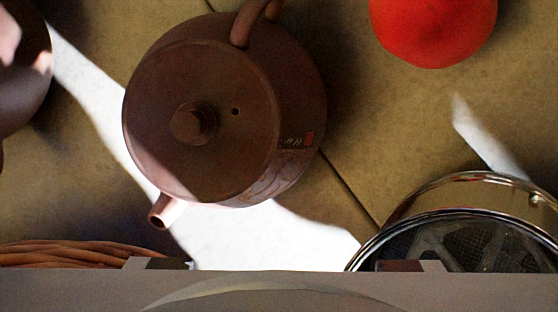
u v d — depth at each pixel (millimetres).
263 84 439
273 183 463
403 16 449
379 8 458
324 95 482
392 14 452
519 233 456
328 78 511
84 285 174
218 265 540
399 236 470
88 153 547
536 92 489
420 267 227
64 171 552
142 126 453
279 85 447
